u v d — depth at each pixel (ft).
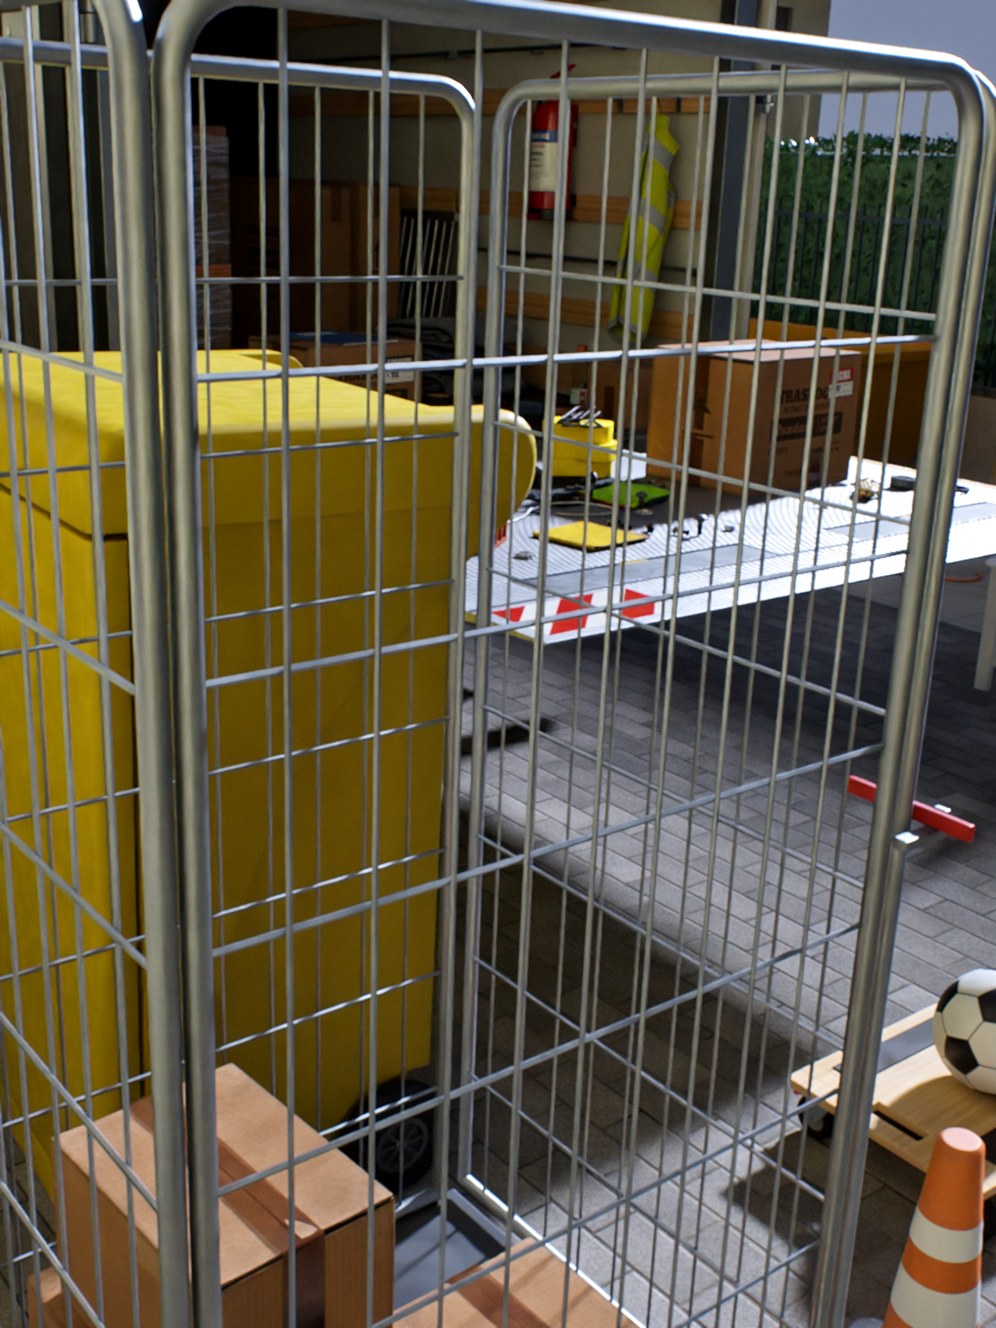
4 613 7.214
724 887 11.854
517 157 18.115
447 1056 3.763
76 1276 5.089
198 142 12.836
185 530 2.875
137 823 6.616
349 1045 7.789
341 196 18.562
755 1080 9.314
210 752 6.751
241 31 22.606
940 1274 6.363
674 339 16.463
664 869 12.123
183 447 2.824
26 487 5.038
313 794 7.212
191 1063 3.249
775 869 12.201
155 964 3.115
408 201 19.916
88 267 2.878
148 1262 4.605
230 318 20.581
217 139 12.935
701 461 12.785
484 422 6.145
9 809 7.600
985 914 11.581
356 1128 7.855
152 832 3.019
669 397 12.927
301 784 7.155
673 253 16.332
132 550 2.844
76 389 7.045
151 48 25.007
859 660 4.833
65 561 6.356
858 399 25.902
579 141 17.211
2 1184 4.373
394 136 20.022
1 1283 7.389
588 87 5.340
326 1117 7.837
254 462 6.414
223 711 6.730
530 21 3.047
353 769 7.306
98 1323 3.866
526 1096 9.059
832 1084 8.583
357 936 7.614
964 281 4.170
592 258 17.364
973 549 11.044
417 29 19.245
